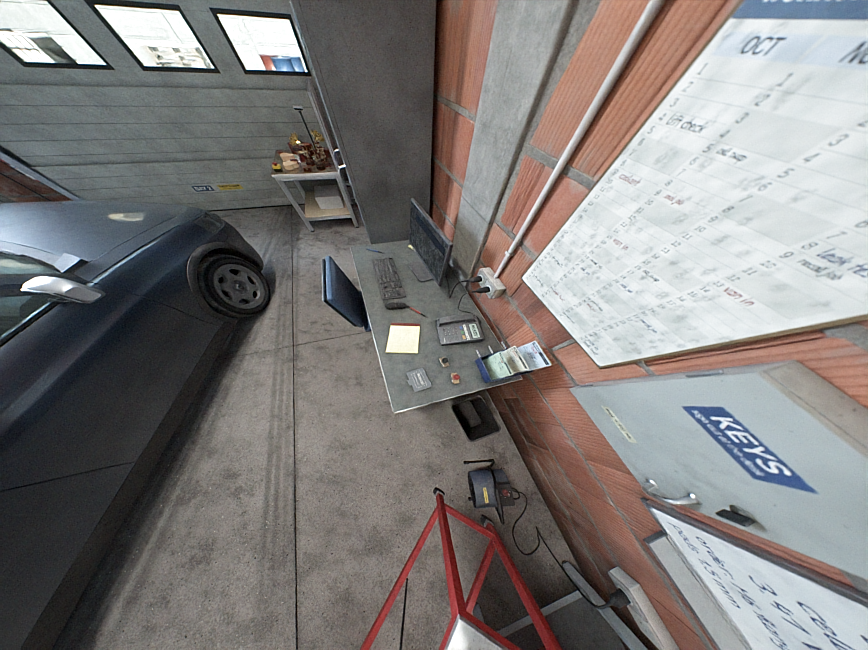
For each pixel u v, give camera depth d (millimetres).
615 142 373
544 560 1082
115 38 1568
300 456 1287
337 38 668
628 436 453
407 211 1328
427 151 1035
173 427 1159
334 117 838
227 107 1994
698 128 279
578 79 393
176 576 994
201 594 967
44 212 1177
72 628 899
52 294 708
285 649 894
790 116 221
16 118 1767
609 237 424
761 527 297
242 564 1025
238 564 1025
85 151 2034
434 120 972
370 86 783
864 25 180
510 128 554
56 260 929
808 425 232
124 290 986
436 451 1336
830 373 252
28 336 749
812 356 259
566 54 397
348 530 1111
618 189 384
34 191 2318
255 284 1809
